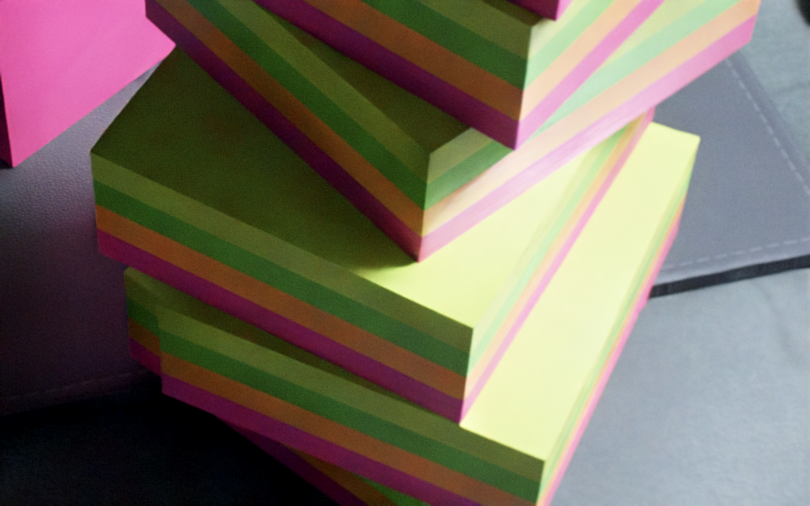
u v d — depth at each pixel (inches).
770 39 20.98
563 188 14.94
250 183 15.07
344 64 14.21
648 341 18.40
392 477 15.96
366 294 14.63
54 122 20.14
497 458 15.13
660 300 18.71
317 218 14.85
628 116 15.24
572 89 13.93
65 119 20.25
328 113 14.53
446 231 14.53
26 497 17.59
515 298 14.98
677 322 18.53
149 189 15.21
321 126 14.71
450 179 14.09
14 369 18.31
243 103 15.50
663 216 16.27
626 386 18.07
